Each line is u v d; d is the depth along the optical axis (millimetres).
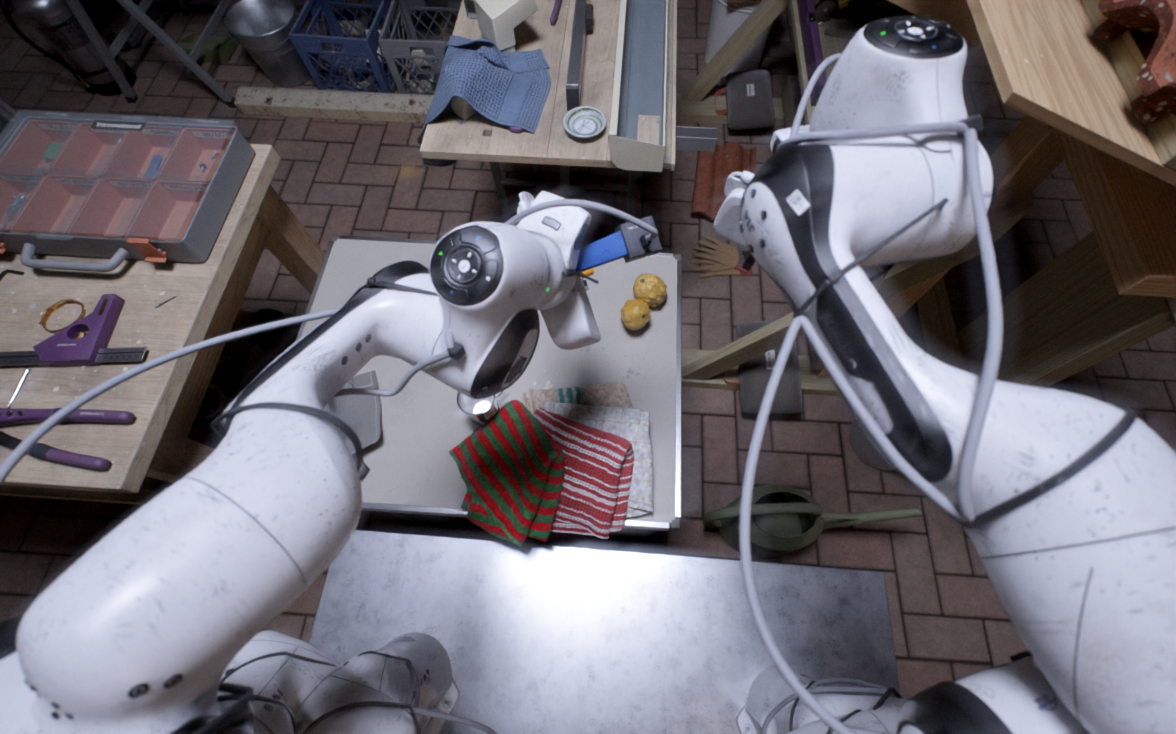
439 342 498
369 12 2552
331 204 2120
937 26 376
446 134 1179
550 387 1035
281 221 1177
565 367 1053
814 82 490
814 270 353
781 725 770
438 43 2105
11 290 912
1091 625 261
